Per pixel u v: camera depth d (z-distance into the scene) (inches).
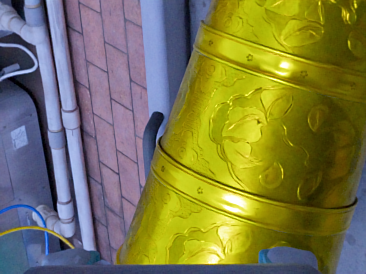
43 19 100.15
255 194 17.52
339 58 17.14
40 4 99.20
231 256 17.76
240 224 17.64
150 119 26.86
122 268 3.02
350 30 17.06
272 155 17.37
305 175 17.55
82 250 7.31
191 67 18.85
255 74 17.25
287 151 17.36
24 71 115.17
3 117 114.80
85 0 95.29
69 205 119.49
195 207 17.98
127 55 93.35
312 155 17.49
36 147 121.08
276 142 17.33
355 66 17.35
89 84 103.74
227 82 17.64
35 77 115.43
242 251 17.72
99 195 115.73
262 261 7.32
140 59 91.34
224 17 17.94
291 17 16.97
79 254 7.18
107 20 93.34
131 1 87.75
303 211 17.70
